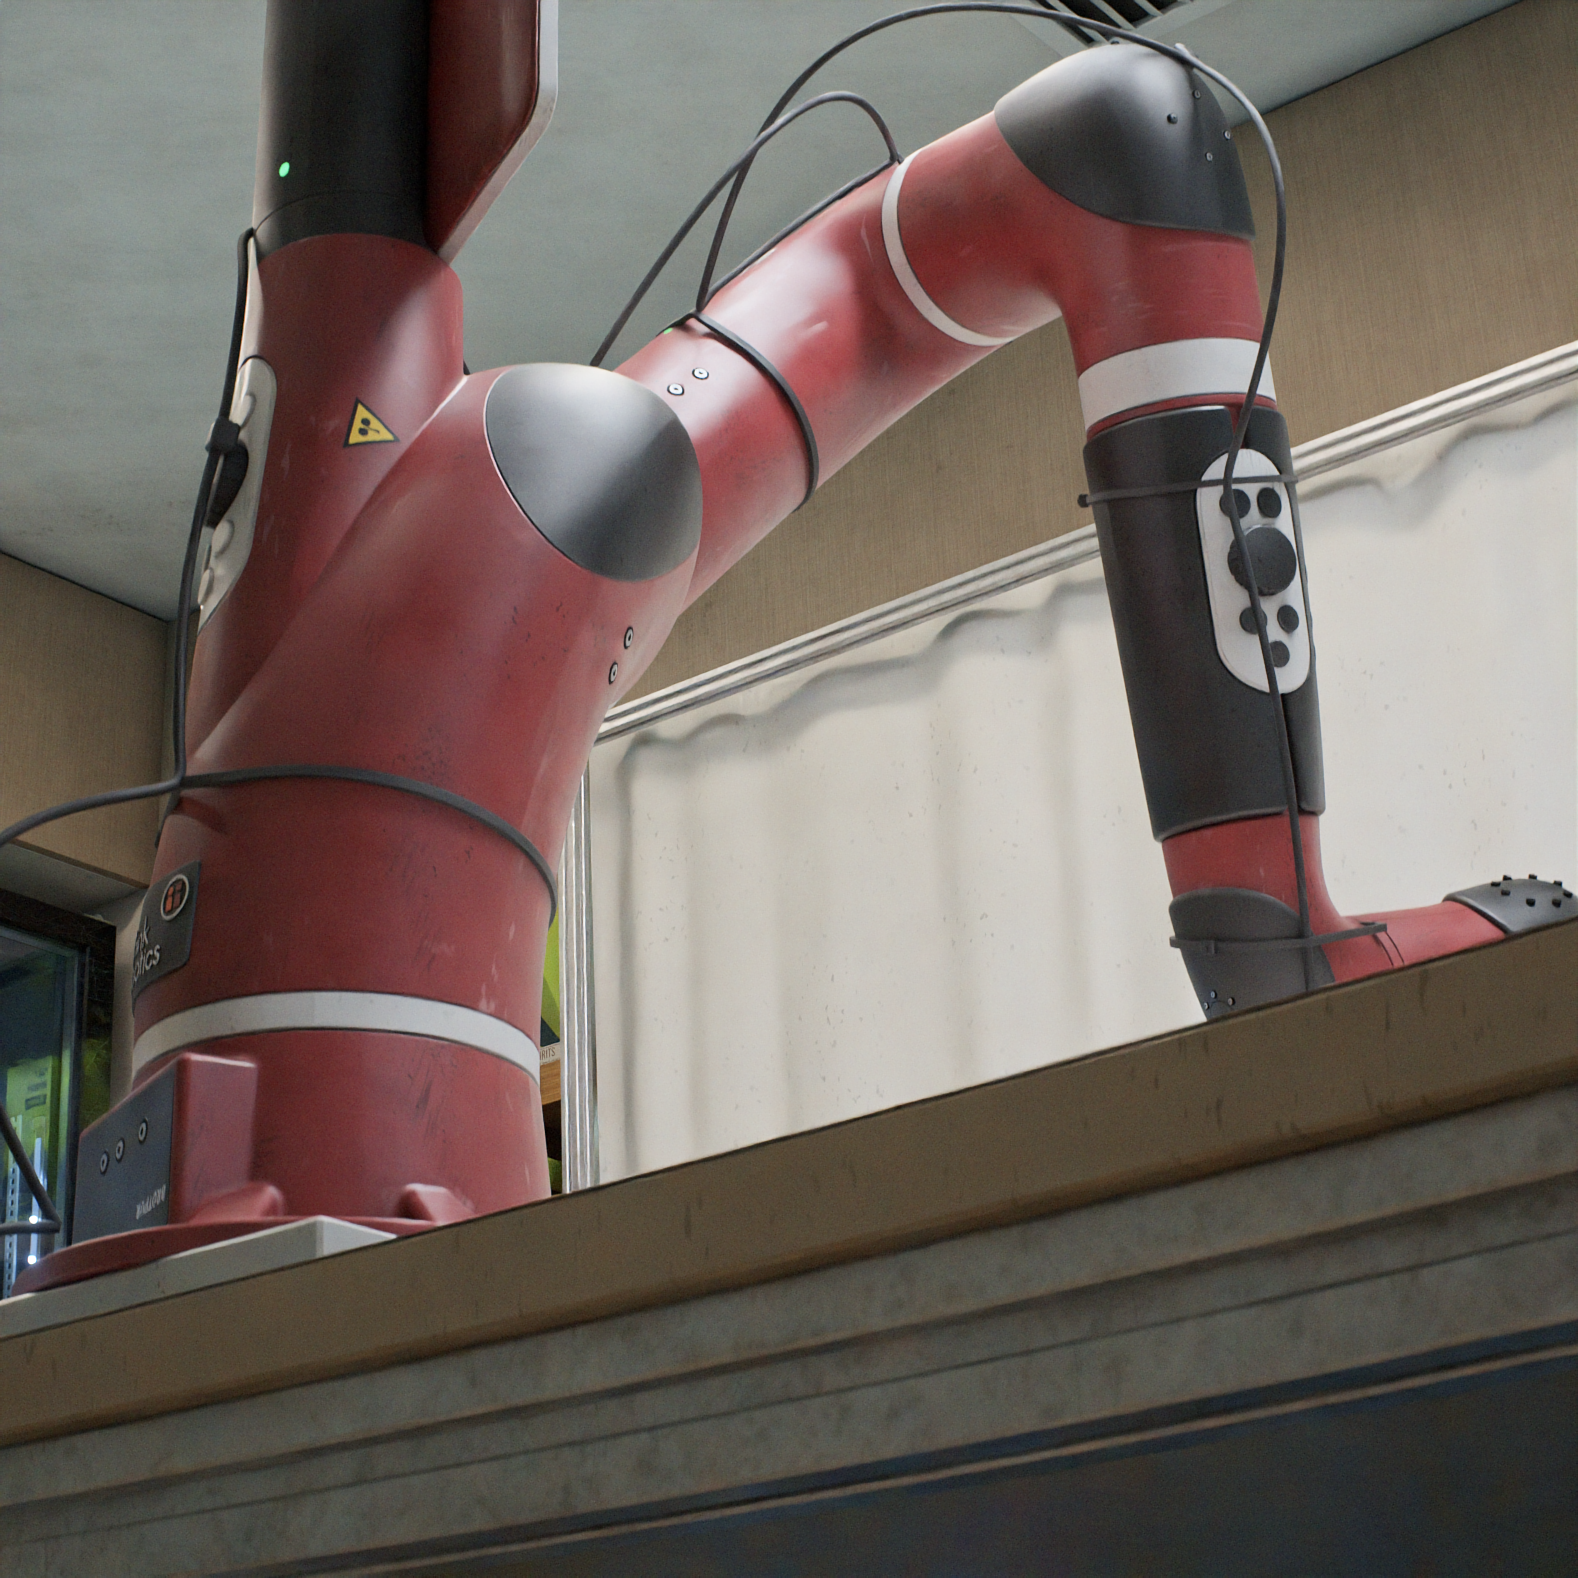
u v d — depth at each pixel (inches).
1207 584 51.51
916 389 57.98
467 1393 30.61
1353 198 106.14
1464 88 104.31
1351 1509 43.08
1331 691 88.27
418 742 38.35
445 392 42.46
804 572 118.25
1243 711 51.18
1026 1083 26.87
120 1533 33.39
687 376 53.79
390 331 42.07
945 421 115.75
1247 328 52.64
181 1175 35.54
